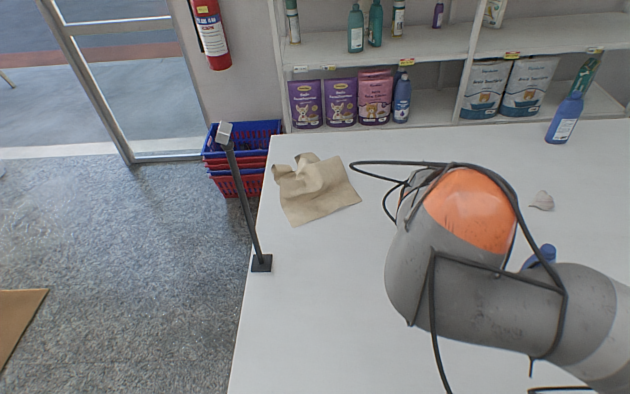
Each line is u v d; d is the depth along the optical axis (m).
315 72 2.188
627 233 1.096
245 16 1.967
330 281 1.049
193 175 2.566
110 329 1.778
